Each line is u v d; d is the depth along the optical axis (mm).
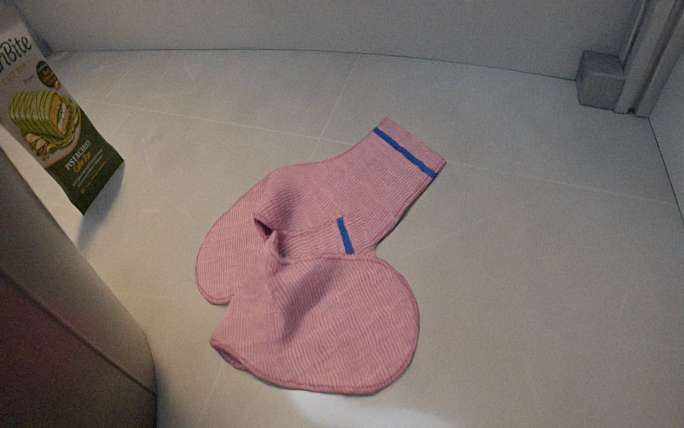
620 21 279
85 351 143
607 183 255
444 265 239
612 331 188
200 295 250
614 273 210
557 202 253
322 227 265
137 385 182
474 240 247
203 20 473
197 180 330
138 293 257
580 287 210
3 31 235
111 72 546
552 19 306
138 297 255
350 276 235
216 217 297
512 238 242
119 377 166
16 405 99
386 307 217
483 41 352
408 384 195
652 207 234
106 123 437
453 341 206
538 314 205
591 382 174
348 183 293
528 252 233
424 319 218
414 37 381
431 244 251
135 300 253
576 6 288
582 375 178
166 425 193
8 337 101
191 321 237
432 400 187
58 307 132
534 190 264
